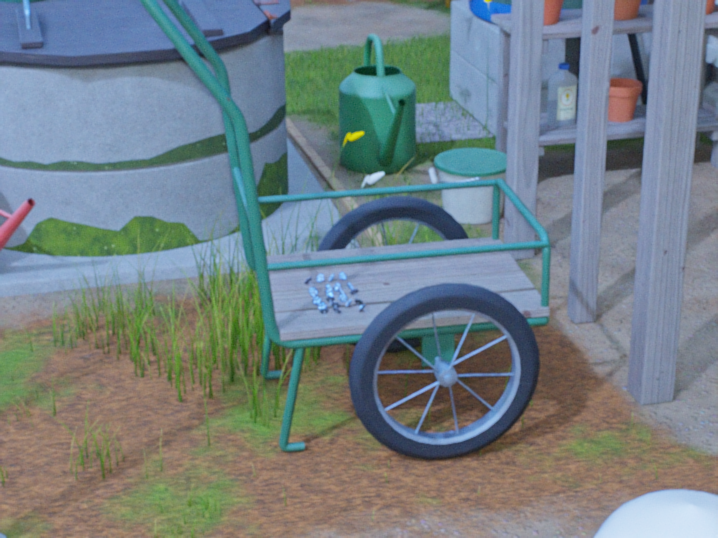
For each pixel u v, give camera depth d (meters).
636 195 3.938
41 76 3.295
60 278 3.359
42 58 3.253
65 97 3.308
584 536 2.396
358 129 4.076
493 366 2.982
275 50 3.617
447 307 2.501
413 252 2.529
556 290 3.343
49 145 3.359
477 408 2.814
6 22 3.537
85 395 2.876
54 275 3.366
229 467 2.613
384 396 2.863
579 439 2.697
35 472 2.601
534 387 2.600
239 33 3.407
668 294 2.733
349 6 6.170
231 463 2.626
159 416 2.793
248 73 3.501
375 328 2.496
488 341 3.093
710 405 2.816
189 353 2.892
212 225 3.542
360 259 2.512
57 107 3.319
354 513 2.467
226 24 3.491
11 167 3.415
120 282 3.395
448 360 2.623
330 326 2.551
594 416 2.780
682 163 2.633
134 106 3.337
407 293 2.501
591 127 2.996
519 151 3.404
